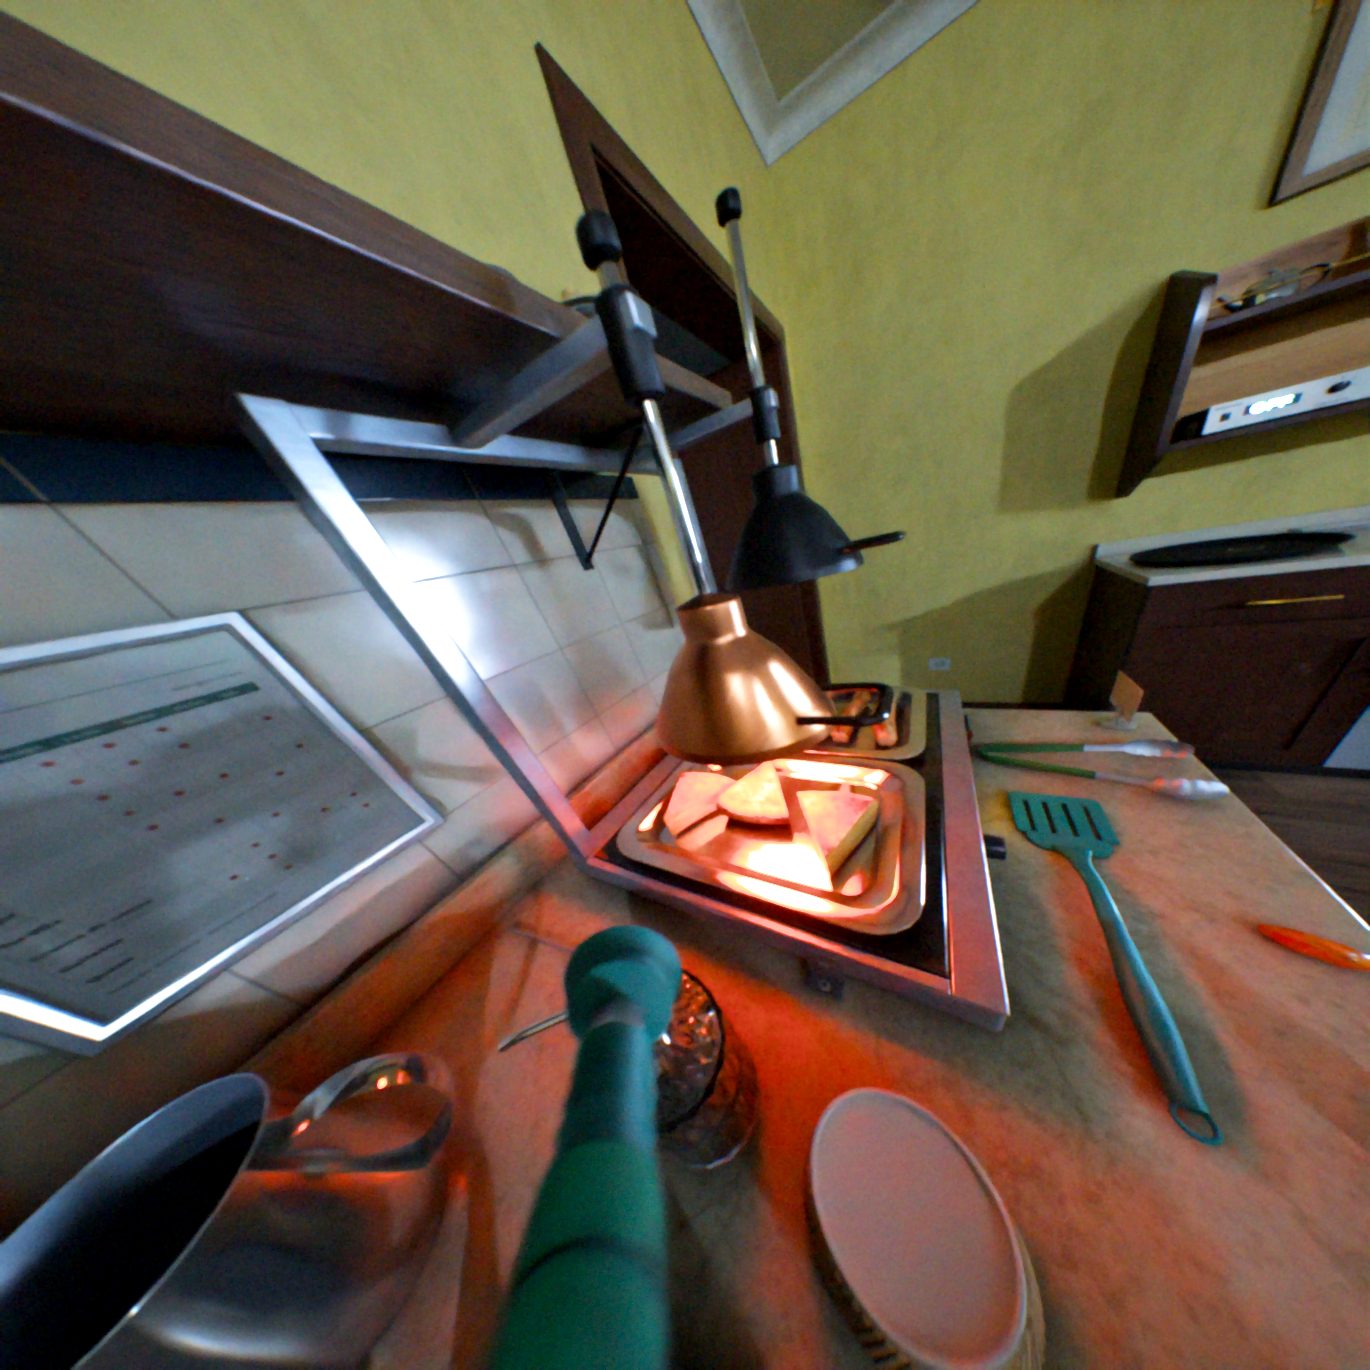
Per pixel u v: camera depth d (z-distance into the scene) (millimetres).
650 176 688
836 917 292
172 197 127
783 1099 250
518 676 489
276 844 305
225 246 146
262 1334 162
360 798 350
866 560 1734
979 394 1275
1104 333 1097
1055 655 1628
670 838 437
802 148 1137
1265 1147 196
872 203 1141
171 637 257
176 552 265
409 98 382
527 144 493
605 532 616
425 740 399
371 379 245
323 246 155
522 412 275
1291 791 1149
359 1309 186
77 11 234
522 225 489
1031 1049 247
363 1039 333
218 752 279
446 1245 224
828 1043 272
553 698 535
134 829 250
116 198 124
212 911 278
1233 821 361
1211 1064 225
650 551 717
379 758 354
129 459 248
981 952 264
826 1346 173
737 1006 306
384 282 178
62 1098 233
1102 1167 200
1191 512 1225
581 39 564
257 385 226
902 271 1192
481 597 447
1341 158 828
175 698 262
